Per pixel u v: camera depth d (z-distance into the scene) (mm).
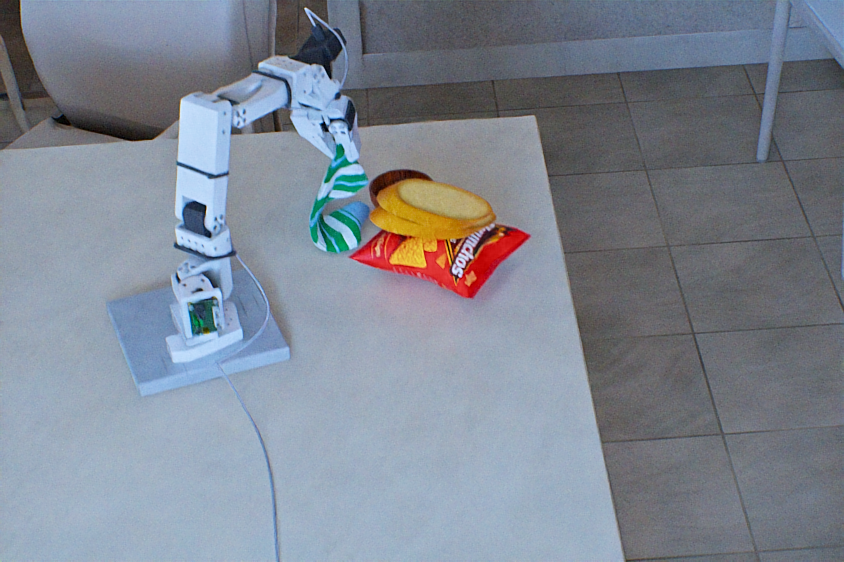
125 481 1814
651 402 3322
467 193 2039
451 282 2014
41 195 2271
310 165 2302
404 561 1702
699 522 3054
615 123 4160
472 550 1711
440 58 4316
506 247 2066
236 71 3065
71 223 2214
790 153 4018
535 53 4321
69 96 3292
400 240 2057
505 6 4259
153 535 1747
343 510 1765
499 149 2313
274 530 1740
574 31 4306
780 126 4116
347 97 2084
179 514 1770
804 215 3810
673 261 3692
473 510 1756
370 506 1768
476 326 2003
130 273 2119
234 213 2216
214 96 1906
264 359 1955
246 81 1974
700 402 3316
